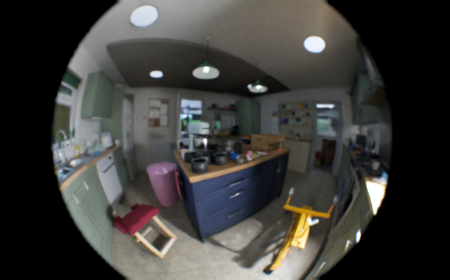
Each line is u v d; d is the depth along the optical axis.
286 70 1.623
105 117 1.092
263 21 0.599
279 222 0.952
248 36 0.915
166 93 2.584
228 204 0.844
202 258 0.526
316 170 2.224
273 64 1.522
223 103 3.626
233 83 2.568
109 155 0.953
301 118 2.588
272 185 1.233
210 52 1.253
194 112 7.094
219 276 0.311
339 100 1.449
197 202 0.668
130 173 1.682
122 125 1.543
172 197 1.316
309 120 2.362
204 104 3.256
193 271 0.342
